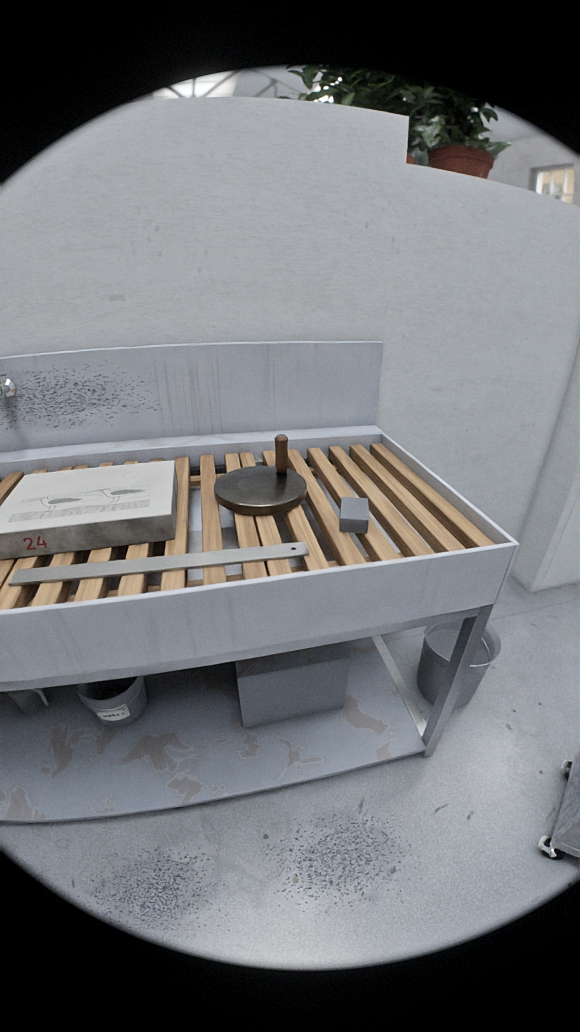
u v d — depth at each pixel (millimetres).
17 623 619
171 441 1298
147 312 1154
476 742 1325
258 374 1301
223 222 1078
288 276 1198
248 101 916
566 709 1424
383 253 1224
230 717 1331
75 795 1063
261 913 887
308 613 768
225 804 1141
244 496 979
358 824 1100
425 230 1212
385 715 1351
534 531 1961
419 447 1638
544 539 1899
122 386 1215
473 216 1217
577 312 1486
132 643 700
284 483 1043
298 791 1185
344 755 1225
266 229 1114
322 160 1046
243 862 1001
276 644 806
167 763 1179
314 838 1064
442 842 1048
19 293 1031
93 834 1026
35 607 621
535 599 1978
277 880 964
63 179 909
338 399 1412
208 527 912
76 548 812
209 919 863
